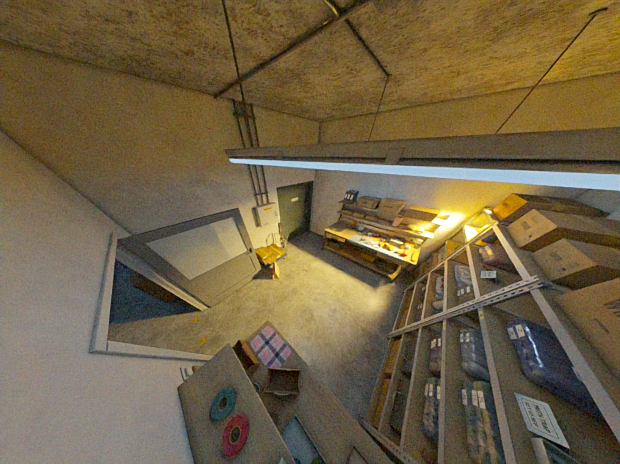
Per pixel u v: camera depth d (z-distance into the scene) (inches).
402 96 54.40
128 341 71.17
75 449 11.43
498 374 24.13
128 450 13.96
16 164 28.10
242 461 18.27
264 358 45.32
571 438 18.69
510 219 51.38
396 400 43.07
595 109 42.22
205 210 71.76
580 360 17.69
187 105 49.48
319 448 31.48
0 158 25.65
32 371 12.28
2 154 26.74
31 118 33.04
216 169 66.00
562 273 27.16
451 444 24.60
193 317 81.59
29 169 30.43
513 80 42.71
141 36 26.50
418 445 30.79
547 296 25.17
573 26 24.62
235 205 82.49
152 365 22.98
